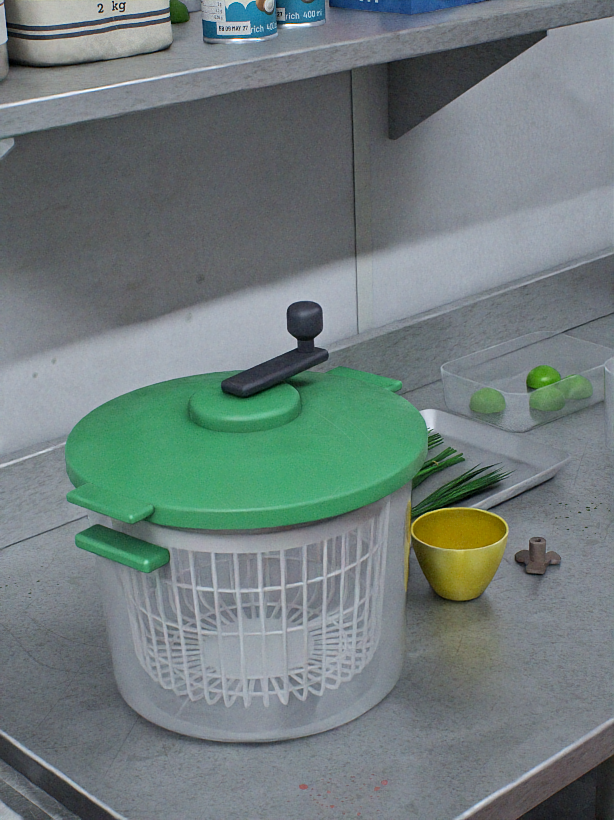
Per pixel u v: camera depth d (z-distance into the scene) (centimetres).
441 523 168.5
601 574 168.6
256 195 194.9
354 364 210.7
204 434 139.6
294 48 154.0
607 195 243.1
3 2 141.2
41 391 180.5
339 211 205.2
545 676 150.3
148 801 134.2
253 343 200.8
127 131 179.4
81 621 163.3
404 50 163.1
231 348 198.5
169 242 187.6
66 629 161.9
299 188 199.5
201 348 195.1
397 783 135.3
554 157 232.2
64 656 156.9
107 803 134.2
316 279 205.5
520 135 225.8
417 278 218.6
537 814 245.1
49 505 182.2
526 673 150.9
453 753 139.1
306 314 146.1
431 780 135.5
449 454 195.8
